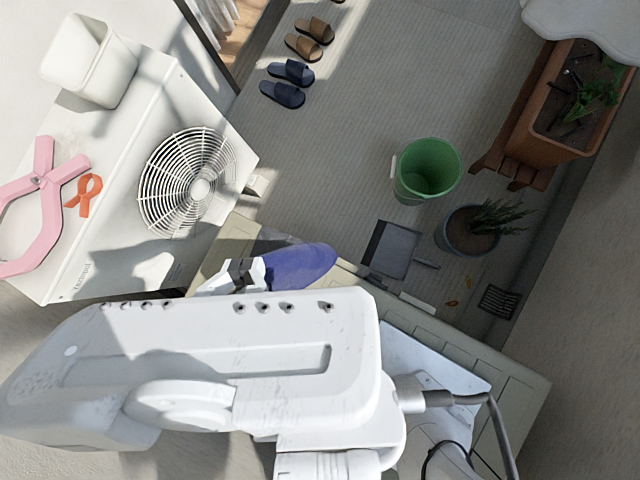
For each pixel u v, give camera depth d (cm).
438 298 109.3
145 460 47.1
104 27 52.2
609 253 71.4
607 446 50.9
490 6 118.0
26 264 53.5
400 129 118.0
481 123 113.7
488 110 113.8
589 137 74.4
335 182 119.6
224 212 108.0
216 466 52.7
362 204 117.0
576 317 71.5
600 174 89.0
